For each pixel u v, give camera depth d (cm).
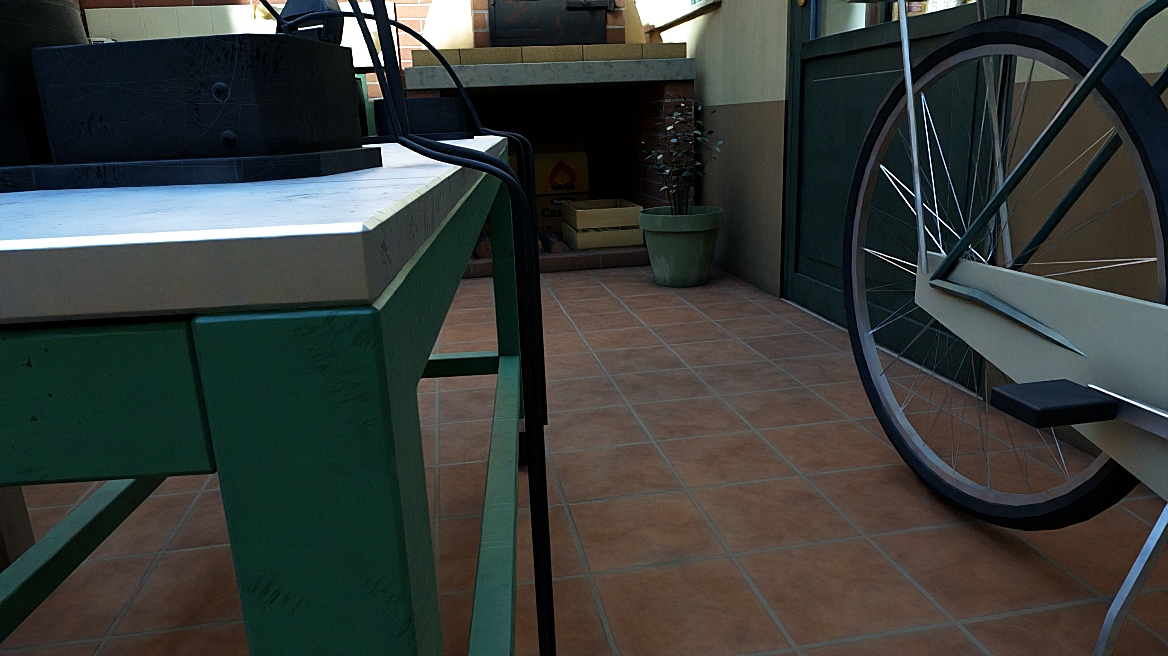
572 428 151.6
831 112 210.7
